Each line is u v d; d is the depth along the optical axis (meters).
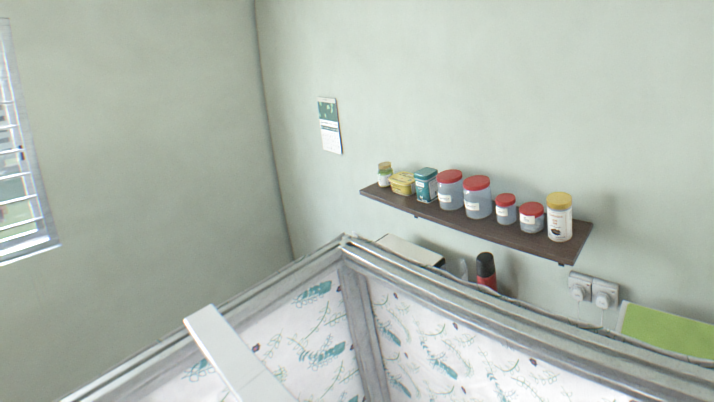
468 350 0.517
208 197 1.792
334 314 0.599
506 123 1.095
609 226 0.955
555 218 0.885
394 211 1.481
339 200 1.740
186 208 1.688
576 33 0.938
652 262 0.899
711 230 0.810
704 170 0.806
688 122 0.814
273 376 0.313
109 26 1.408
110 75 1.414
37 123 1.192
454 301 0.453
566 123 0.987
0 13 1.097
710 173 0.799
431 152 1.295
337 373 0.595
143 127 1.529
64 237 1.250
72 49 1.292
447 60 1.192
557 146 1.011
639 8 0.843
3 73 1.163
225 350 0.340
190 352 0.366
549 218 0.901
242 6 1.977
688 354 0.685
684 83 0.809
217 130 1.850
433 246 1.372
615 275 0.962
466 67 1.151
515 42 1.041
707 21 0.766
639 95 0.870
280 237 2.175
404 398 0.660
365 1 1.399
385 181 1.280
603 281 0.973
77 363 1.245
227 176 1.892
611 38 0.890
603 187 0.951
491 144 1.137
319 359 0.568
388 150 1.438
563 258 0.817
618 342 0.371
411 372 0.614
